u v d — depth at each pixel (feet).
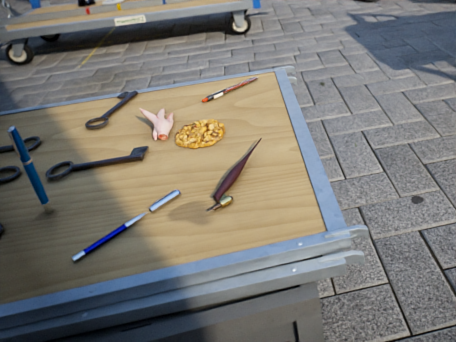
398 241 2.934
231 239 1.624
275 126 2.387
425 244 2.899
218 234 1.654
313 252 1.566
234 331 1.466
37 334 1.407
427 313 2.428
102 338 1.416
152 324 1.447
